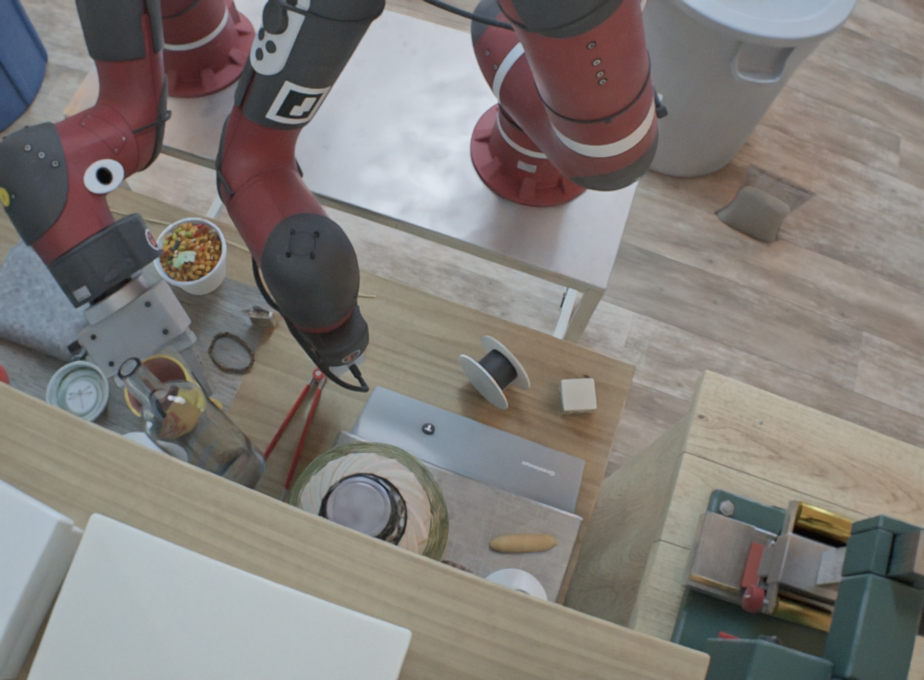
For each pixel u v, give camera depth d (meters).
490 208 1.199
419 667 0.428
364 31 0.665
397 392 1.089
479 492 0.941
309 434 1.064
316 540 0.450
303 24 0.634
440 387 1.093
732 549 0.967
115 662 0.363
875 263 2.207
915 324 2.144
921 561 0.661
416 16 2.453
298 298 0.741
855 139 2.361
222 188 0.776
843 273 2.190
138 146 0.767
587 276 1.165
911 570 0.663
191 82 1.254
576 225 1.194
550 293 2.132
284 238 0.728
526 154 1.140
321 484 0.685
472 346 1.115
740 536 0.973
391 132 1.241
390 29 1.315
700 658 0.433
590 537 1.683
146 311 0.744
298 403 1.058
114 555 0.381
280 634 0.372
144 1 0.714
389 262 2.147
